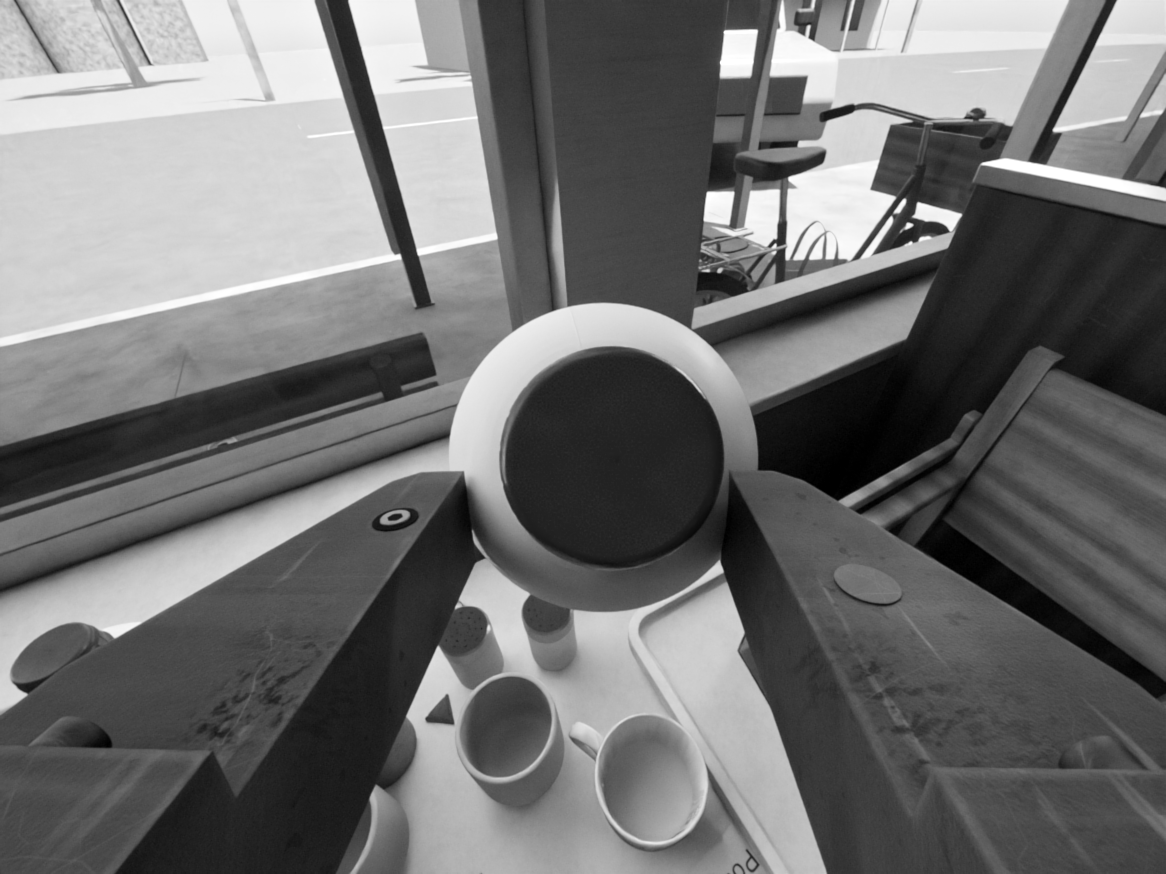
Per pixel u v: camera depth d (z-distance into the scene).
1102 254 0.540
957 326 0.707
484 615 0.436
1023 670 0.054
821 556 0.075
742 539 0.095
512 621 0.517
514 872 0.361
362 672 0.064
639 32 0.445
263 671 0.056
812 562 0.074
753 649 0.087
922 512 0.731
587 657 0.486
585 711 0.447
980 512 0.665
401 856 0.348
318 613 0.065
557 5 0.402
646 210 0.561
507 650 0.493
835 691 0.054
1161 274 0.503
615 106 0.475
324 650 0.058
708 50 0.486
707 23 0.470
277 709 0.051
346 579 0.072
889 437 0.877
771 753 0.401
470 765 0.339
